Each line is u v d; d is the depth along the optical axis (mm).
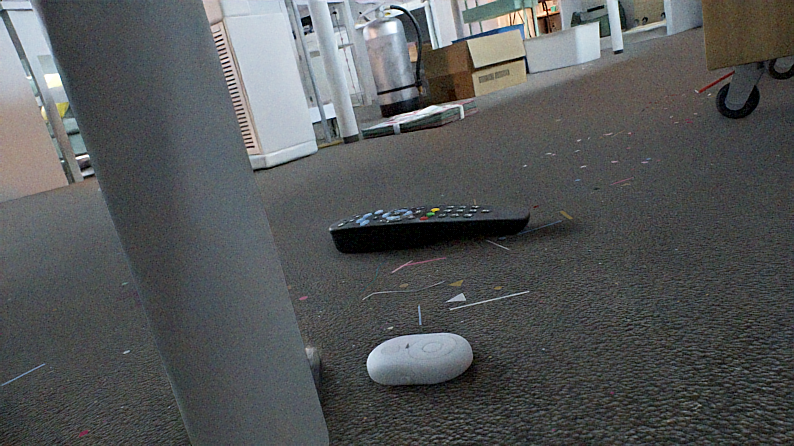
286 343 212
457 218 527
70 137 4754
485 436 253
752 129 709
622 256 414
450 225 525
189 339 196
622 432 236
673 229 443
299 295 492
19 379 453
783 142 618
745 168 557
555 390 274
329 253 600
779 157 567
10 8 2956
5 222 1784
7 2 2948
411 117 1776
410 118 1782
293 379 214
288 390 212
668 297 339
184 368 201
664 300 337
